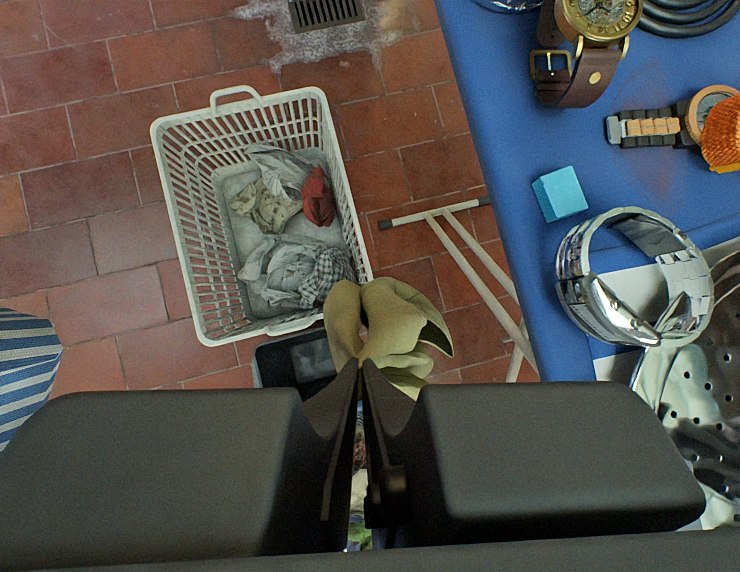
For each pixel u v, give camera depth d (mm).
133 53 1113
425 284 1118
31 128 1078
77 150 1082
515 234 237
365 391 108
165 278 1070
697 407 227
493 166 240
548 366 233
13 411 171
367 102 1149
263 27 1145
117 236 1071
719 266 220
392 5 1178
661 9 247
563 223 238
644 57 250
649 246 222
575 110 244
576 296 203
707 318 202
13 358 165
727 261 221
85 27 1110
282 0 1154
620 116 241
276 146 1020
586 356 232
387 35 1169
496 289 1130
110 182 1081
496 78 242
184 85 1116
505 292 1131
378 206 1126
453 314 1116
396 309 214
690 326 206
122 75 1106
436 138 1154
